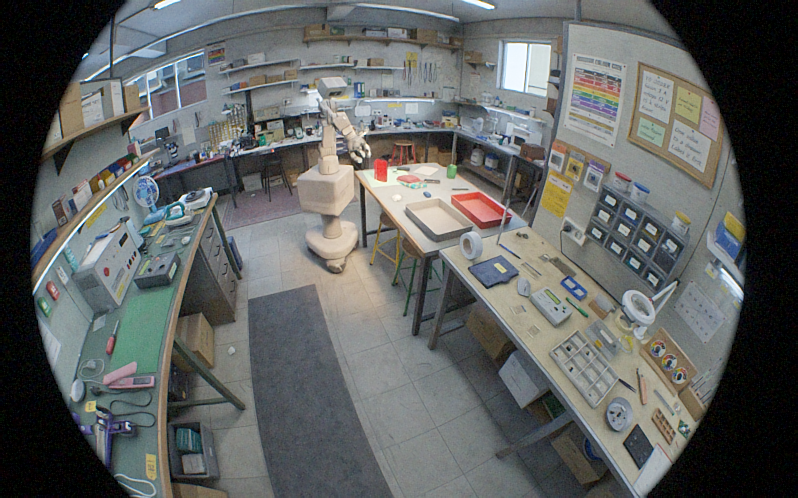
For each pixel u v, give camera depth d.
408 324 1.815
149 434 0.375
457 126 3.948
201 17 1.691
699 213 0.433
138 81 3.689
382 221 1.984
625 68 0.552
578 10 0.598
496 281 1.005
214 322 1.666
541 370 0.684
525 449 1.015
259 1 1.858
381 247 2.557
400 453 1.079
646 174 0.650
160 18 1.150
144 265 0.887
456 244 1.308
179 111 2.598
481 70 3.509
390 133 3.558
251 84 2.759
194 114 2.748
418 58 3.578
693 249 0.479
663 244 0.549
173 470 0.643
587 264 1.048
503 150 2.958
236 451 0.969
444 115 4.101
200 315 1.483
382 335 1.735
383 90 3.690
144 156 1.144
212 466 0.798
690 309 0.490
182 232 1.240
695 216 0.454
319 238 2.209
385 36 2.992
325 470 0.974
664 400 0.433
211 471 0.758
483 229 1.431
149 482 0.246
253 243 2.584
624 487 0.265
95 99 0.494
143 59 1.787
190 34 1.993
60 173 0.429
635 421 0.429
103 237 0.760
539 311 0.885
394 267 2.319
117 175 0.813
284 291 2.039
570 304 0.900
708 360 0.346
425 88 3.949
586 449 0.658
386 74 3.583
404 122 4.026
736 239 0.223
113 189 0.763
